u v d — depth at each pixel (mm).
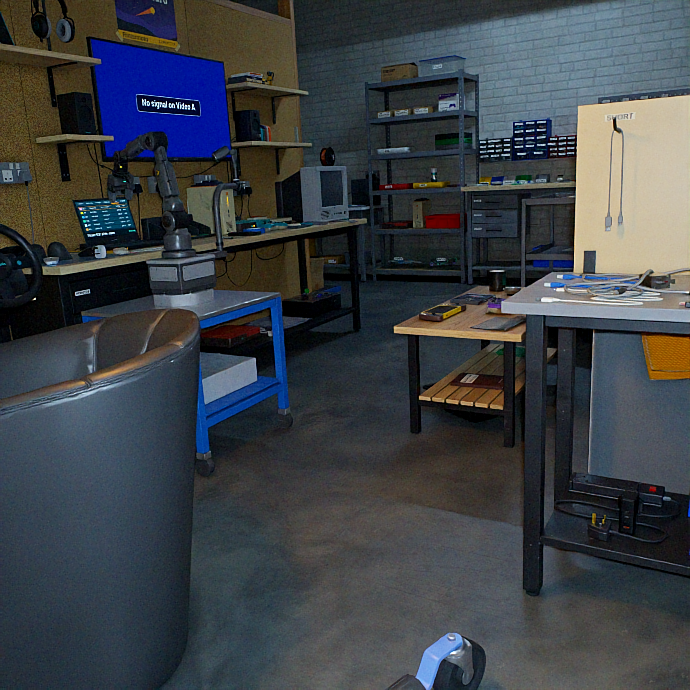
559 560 1781
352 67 6927
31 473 1163
